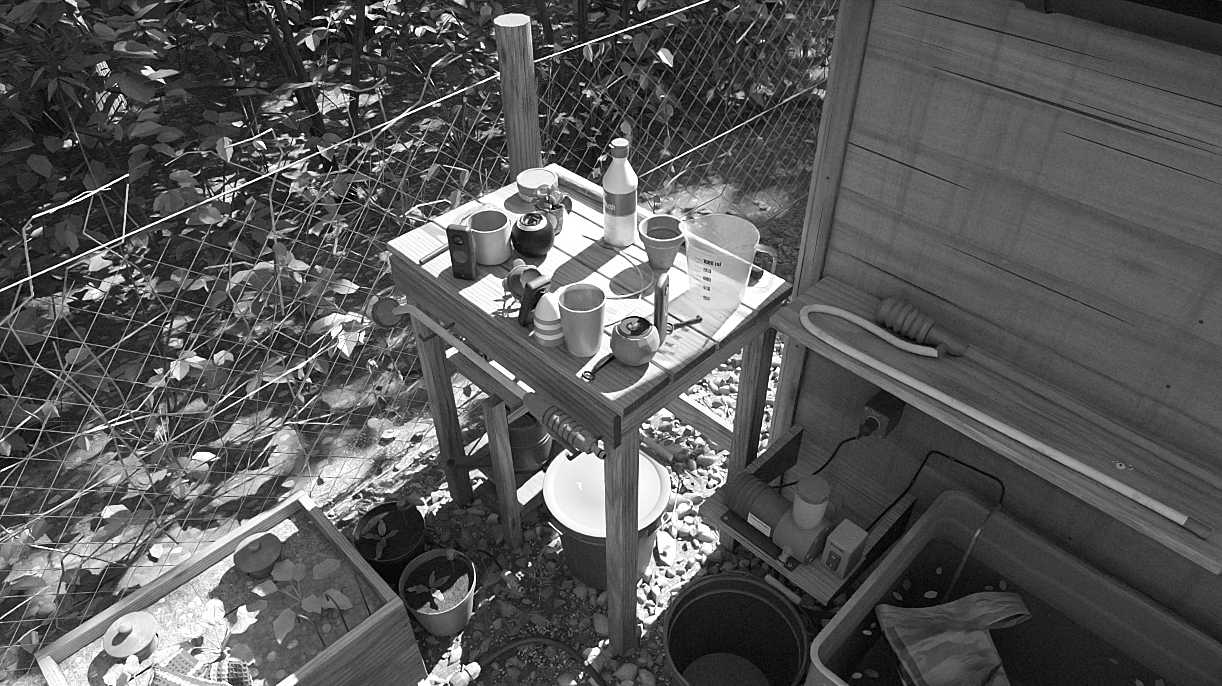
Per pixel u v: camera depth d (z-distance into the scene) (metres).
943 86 1.178
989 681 1.285
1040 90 1.084
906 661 1.327
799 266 1.531
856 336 1.367
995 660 1.304
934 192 1.269
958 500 1.461
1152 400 1.180
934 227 1.305
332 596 1.583
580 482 1.851
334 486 2.198
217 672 1.444
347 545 1.681
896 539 1.662
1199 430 1.145
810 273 1.519
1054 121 1.090
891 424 1.514
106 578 1.953
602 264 1.564
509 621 1.891
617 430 1.318
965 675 1.324
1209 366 1.093
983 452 1.442
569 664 1.816
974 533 1.378
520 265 1.429
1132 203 1.068
